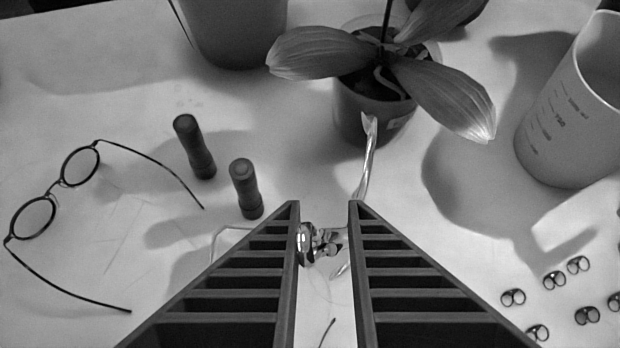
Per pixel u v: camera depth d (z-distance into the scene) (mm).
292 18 595
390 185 482
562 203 477
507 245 454
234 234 404
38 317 412
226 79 545
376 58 408
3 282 426
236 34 485
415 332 97
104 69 547
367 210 139
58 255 439
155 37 574
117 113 518
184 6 471
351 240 131
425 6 397
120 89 534
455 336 97
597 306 427
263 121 517
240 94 535
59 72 544
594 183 489
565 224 466
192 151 426
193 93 534
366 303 101
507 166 496
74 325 409
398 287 112
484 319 96
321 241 133
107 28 579
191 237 450
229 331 98
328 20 594
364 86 423
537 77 556
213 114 520
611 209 475
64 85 535
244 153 497
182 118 399
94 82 538
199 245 446
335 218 463
